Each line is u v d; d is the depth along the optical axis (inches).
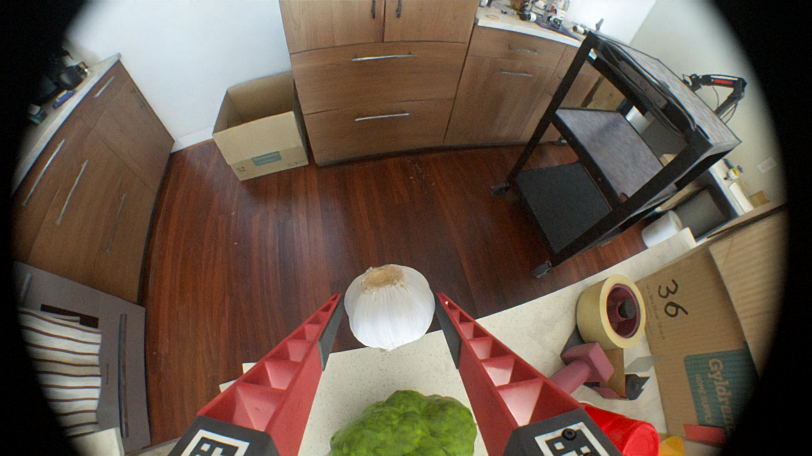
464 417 6.35
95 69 26.55
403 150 62.45
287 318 44.09
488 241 54.01
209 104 53.58
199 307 42.69
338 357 10.38
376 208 55.75
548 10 32.58
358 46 33.57
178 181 56.17
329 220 53.73
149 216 45.84
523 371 2.68
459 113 51.31
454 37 34.82
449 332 4.16
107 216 31.88
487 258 52.23
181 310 41.76
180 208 52.47
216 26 36.94
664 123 18.23
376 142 54.23
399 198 57.28
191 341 39.32
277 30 43.69
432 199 57.75
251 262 48.24
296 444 2.08
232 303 44.06
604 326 9.39
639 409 9.04
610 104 61.34
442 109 49.50
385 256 51.03
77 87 23.40
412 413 6.74
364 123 48.63
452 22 32.19
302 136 52.31
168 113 49.66
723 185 31.06
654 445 5.14
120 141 35.30
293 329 43.30
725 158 35.54
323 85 38.49
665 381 9.10
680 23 36.13
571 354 9.90
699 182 46.84
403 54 36.56
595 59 25.48
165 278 44.22
